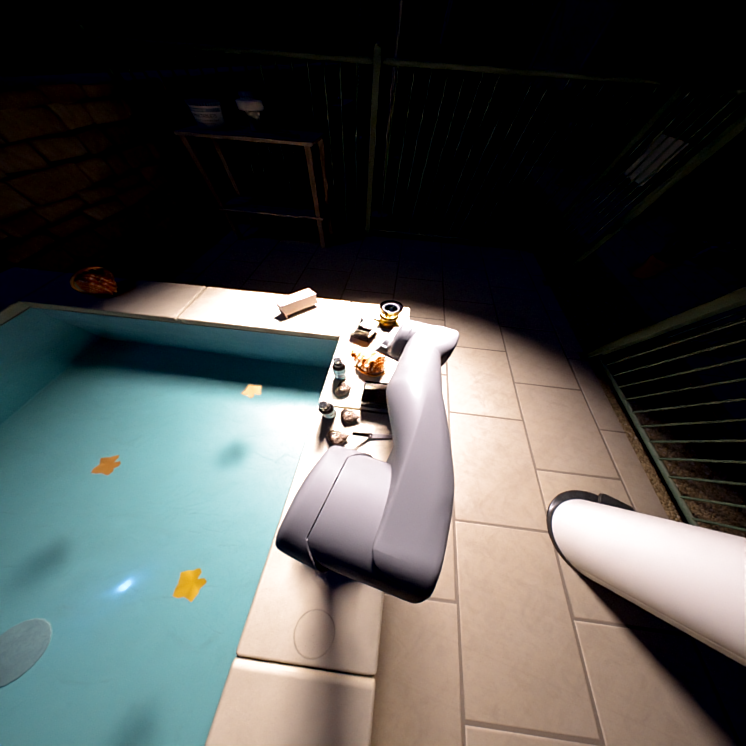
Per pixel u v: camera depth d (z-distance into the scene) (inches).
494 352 54.13
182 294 33.09
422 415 4.33
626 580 24.12
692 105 123.42
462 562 31.27
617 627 28.28
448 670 25.69
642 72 115.28
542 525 34.18
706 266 83.30
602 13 128.78
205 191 86.96
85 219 54.74
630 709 24.67
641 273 74.83
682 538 22.24
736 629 17.14
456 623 27.86
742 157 133.81
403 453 3.98
